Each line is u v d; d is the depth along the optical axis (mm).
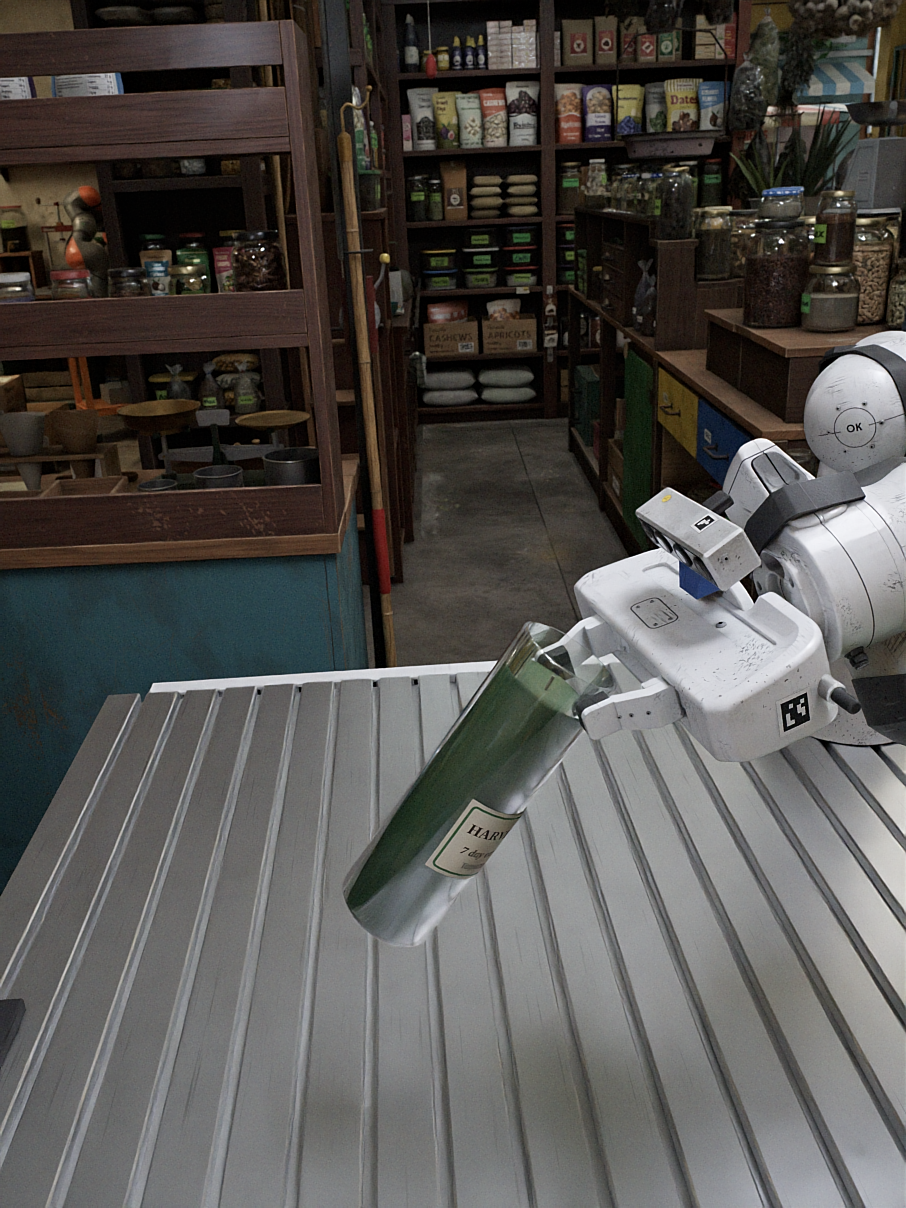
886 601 575
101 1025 757
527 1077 697
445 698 1212
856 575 569
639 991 765
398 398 4356
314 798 1026
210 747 1129
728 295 3428
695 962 791
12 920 872
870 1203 602
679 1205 606
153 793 1047
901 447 913
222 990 785
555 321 6545
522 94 6121
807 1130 649
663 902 858
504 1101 679
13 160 1673
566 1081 692
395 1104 681
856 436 912
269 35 1616
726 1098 689
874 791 995
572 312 5653
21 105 1644
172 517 1892
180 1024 771
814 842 924
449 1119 670
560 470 5578
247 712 1201
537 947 814
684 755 1071
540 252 6648
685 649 561
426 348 6602
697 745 1089
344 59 2074
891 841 921
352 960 809
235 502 1885
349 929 843
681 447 3557
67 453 2096
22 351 1781
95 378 7521
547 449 6019
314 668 2017
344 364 3796
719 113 6163
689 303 3435
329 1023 749
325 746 1120
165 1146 659
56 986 797
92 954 828
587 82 6336
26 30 7095
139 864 937
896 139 2523
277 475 1924
